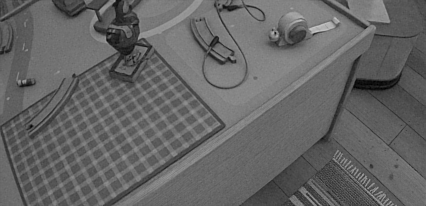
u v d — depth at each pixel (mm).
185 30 774
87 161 577
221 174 717
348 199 1008
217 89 660
